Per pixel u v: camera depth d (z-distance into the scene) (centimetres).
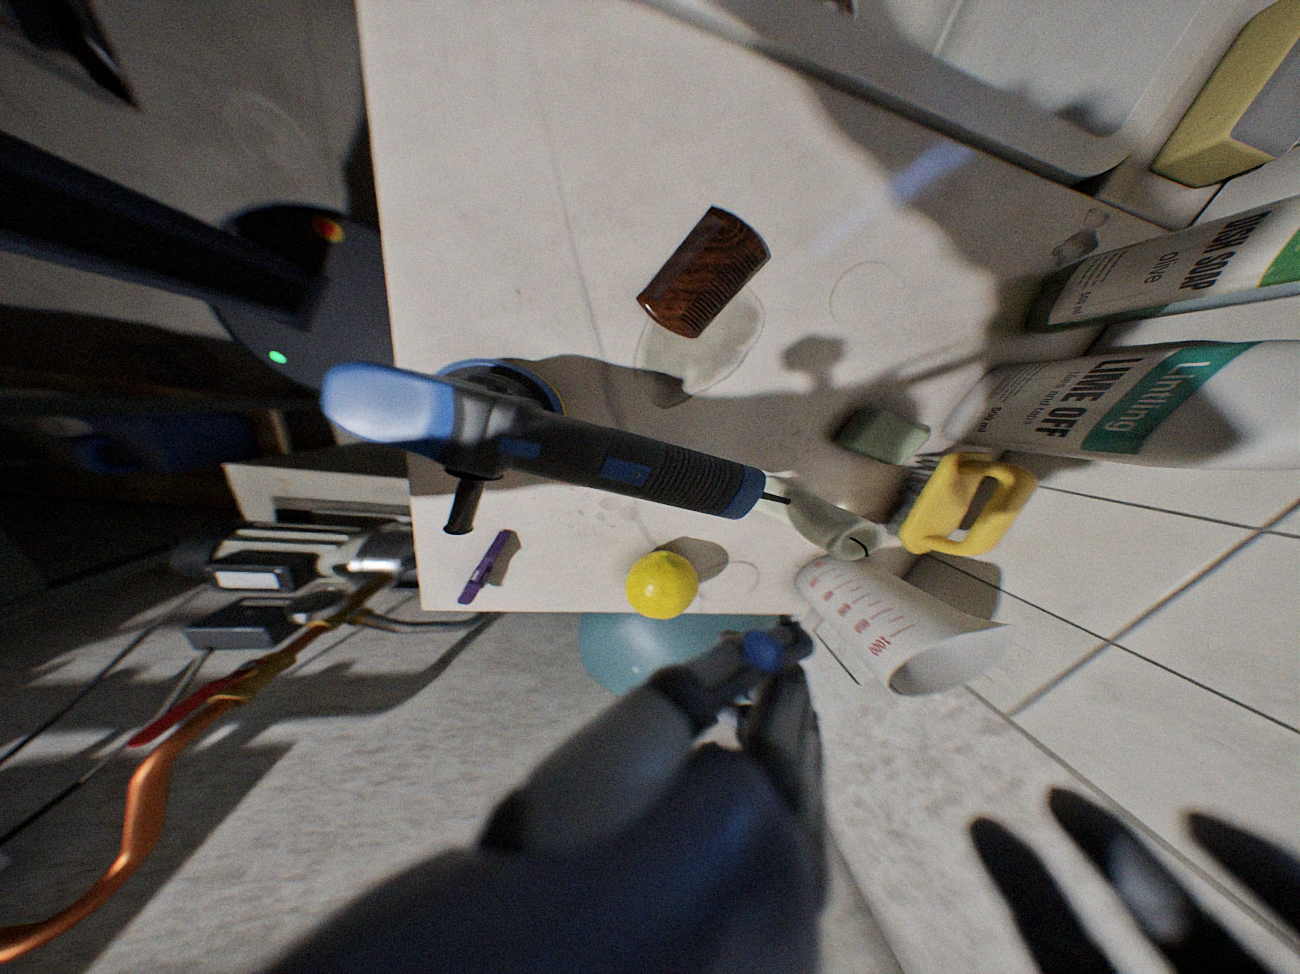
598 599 33.9
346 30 63.3
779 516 25.2
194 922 29.6
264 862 33.6
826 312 23.1
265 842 35.0
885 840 36.7
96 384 71.5
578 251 19.4
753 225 20.0
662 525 30.4
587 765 6.2
